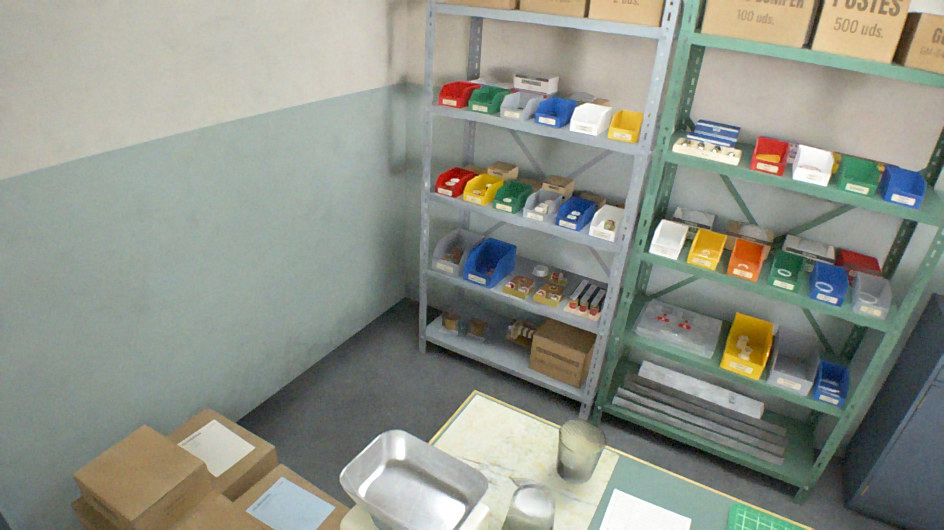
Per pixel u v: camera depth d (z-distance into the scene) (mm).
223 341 2082
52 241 1411
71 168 1401
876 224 1867
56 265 1439
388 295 3070
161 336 1820
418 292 3169
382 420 2347
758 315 2229
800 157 1739
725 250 2032
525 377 2503
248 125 1888
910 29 1420
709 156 1741
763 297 2188
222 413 2185
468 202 2275
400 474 765
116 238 1577
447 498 735
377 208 2730
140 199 1611
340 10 2101
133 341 1727
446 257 2555
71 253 1468
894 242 1855
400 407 2425
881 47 1402
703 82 1976
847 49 1446
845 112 1780
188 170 1730
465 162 2626
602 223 2171
